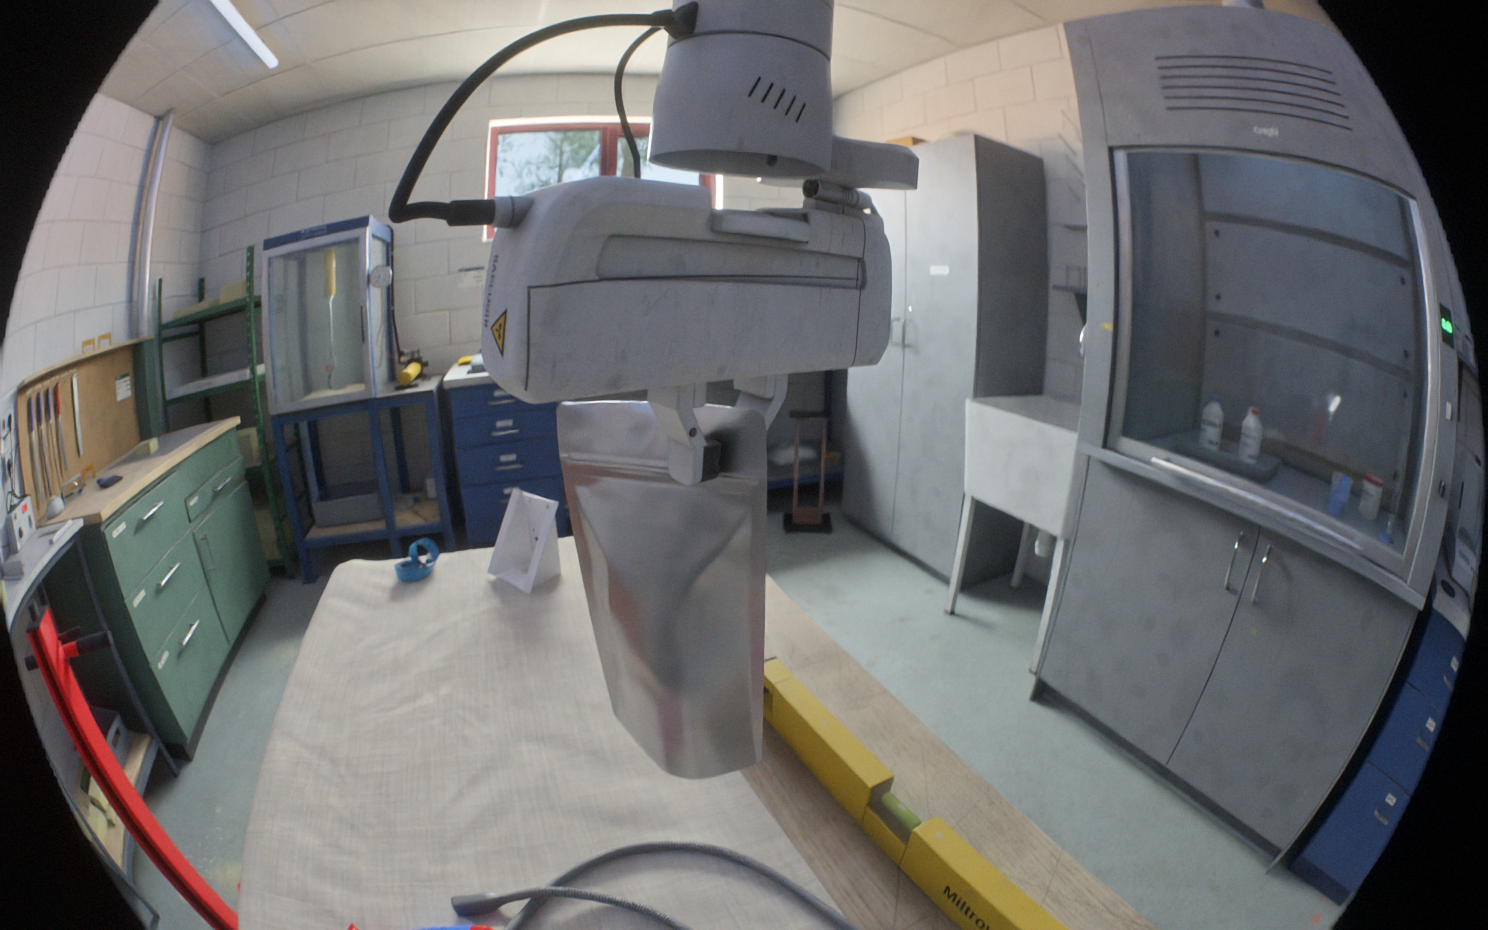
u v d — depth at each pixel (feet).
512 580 2.394
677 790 1.342
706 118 0.597
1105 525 4.501
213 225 6.608
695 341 0.702
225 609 5.063
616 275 0.610
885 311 0.941
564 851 1.109
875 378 8.943
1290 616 2.603
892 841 1.089
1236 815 2.703
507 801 1.238
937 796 1.279
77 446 2.990
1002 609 7.360
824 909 0.947
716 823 1.233
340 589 2.159
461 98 0.446
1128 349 3.932
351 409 7.324
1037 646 5.845
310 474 9.040
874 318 0.927
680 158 0.784
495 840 1.105
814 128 0.629
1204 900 2.256
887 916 0.935
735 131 0.598
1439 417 0.980
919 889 0.997
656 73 9.368
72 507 2.361
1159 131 2.943
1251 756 2.738
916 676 6.115
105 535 2.477
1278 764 2.419
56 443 2.389
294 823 0.936
